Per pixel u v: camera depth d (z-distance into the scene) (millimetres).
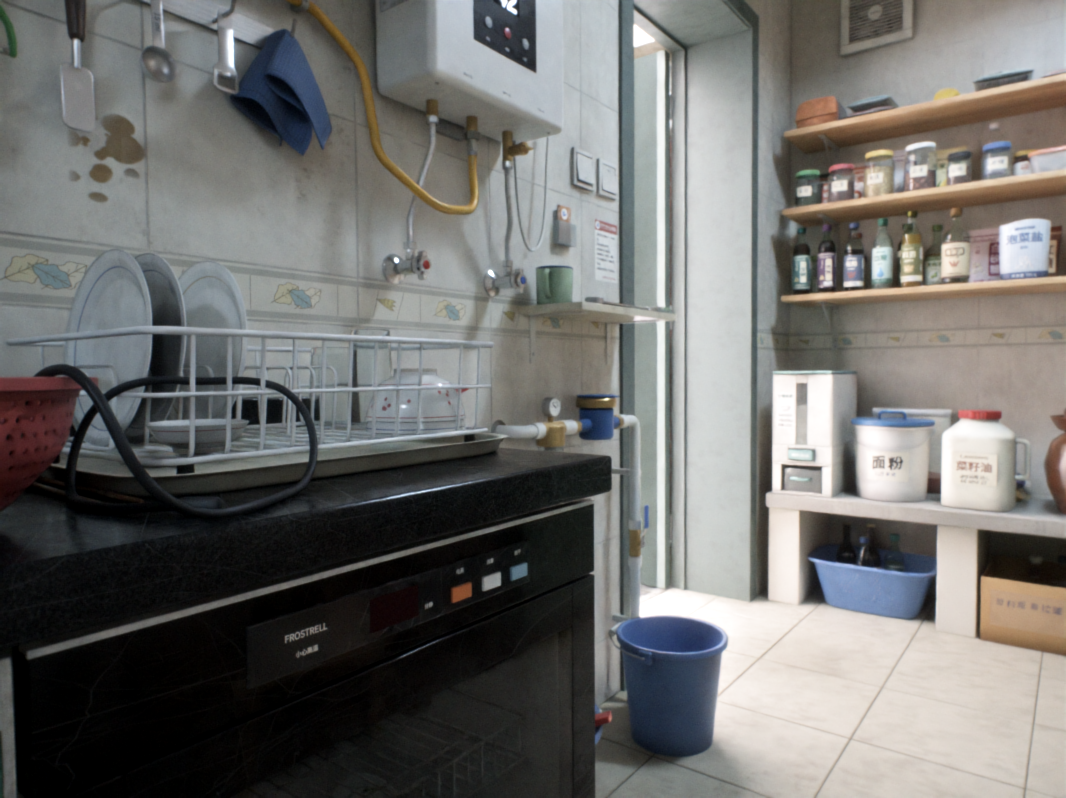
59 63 831
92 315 727
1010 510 2211
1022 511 2221
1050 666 2027
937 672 1992
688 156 2691
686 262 2711
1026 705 1792
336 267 1146
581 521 777
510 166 1368
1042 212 2422
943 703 1806
